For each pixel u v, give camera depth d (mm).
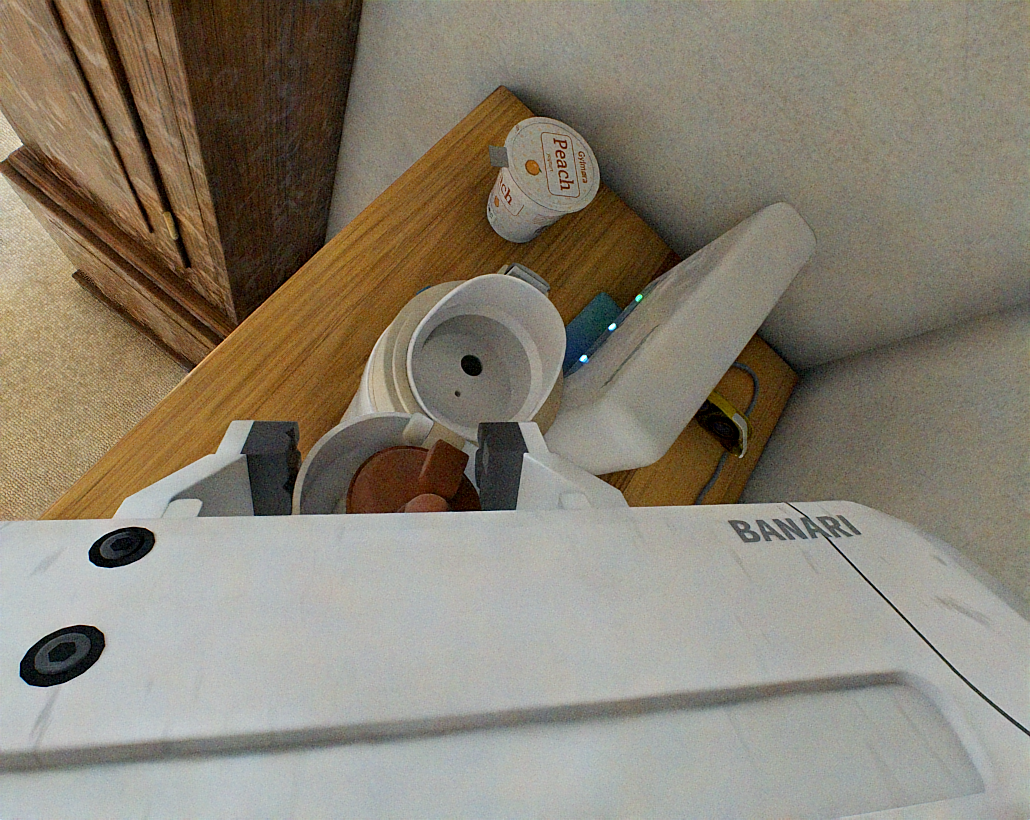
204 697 63
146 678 64
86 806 54
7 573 74
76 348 1144
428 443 159
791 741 68
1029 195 310
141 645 67
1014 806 60
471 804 58
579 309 428
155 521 87
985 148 305
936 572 92
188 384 322
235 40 377
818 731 69
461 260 400
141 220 645
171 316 861
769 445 472
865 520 104
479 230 410
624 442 251
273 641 70
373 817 56
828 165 361
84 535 82
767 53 332
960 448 319
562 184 360
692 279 313
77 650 65
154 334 1145
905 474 338
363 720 62
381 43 503
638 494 416
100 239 804
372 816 56
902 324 417
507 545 89
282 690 64
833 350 473
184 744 59
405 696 65
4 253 1129
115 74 408
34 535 81
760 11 318
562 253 432
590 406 264
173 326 913
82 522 85
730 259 294
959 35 276
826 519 103
